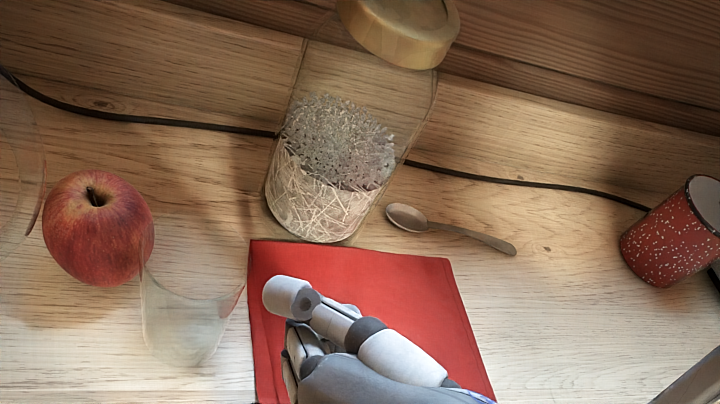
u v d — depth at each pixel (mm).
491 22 424
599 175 588
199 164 415
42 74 393
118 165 389
